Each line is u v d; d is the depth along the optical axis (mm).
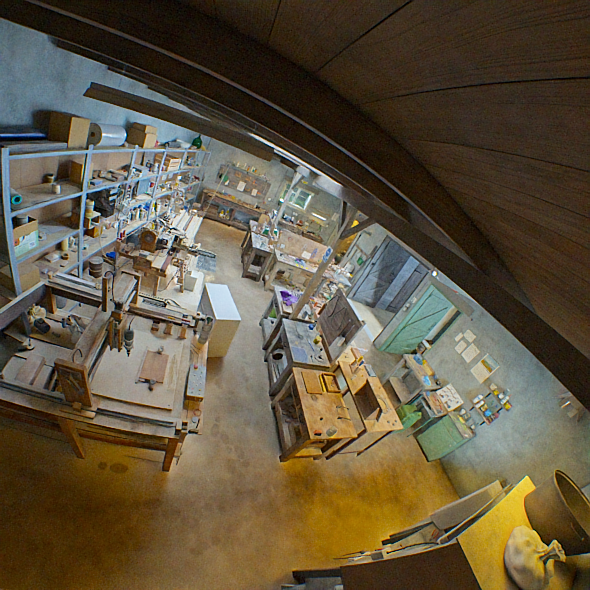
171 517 1532
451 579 629
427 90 360
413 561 807
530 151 302
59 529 1034
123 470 1651
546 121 220
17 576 683
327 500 2247
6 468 1101
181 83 1076
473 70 238
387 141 739
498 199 581
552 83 165
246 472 2201
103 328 1427
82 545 1038
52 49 1135
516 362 2837
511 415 2649
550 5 99
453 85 298
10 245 1333
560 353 751
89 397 1178
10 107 1089
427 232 2008
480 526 782
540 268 772
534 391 2474
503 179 461
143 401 1552
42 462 1306
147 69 982
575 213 329
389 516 2275
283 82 585
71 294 1944
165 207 4971
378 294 7511
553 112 198
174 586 1104
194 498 1759
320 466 2606
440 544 770
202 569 1286
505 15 136
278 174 7726
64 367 1008
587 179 239
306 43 419
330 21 306
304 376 2712
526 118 246
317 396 2559
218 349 3294
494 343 3245
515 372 2807
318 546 1770
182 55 486
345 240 9689
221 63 523
